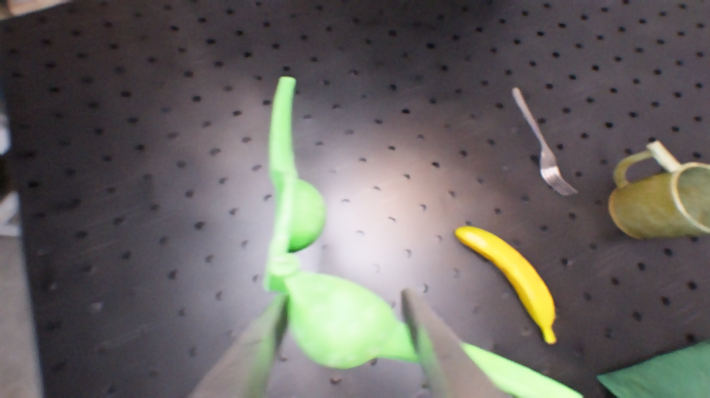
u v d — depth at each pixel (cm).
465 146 43.3
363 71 46.4
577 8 51.8
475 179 41.8
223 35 47.5
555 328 36.5
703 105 46.8
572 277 38.3
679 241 40.2
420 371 34.6
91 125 42.2
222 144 42.0
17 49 45.7
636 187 37.8
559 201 41.3
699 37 50.9
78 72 44.6
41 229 37.7
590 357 35.6
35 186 40.1
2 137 85.5
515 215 40.5
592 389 34.7
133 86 44.2
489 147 43.4
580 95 46.6
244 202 39.7
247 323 35.4
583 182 42.3
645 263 39.2
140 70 45.1
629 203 38.0
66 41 46.1
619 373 34.5
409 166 42.0
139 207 39.0
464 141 43.5
